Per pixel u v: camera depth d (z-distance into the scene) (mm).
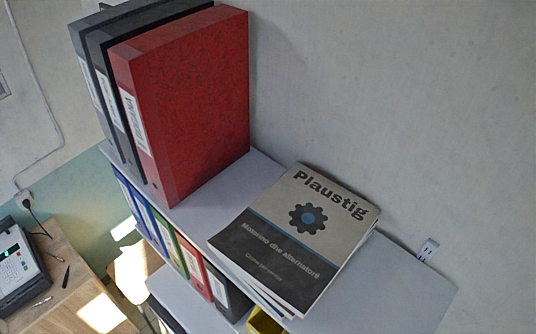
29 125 1324
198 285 956
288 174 712
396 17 431
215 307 965
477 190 485
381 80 512
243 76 678
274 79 691
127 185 900
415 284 612
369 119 575
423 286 608
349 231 619
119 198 2013
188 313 1147
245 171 807
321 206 657
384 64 491
